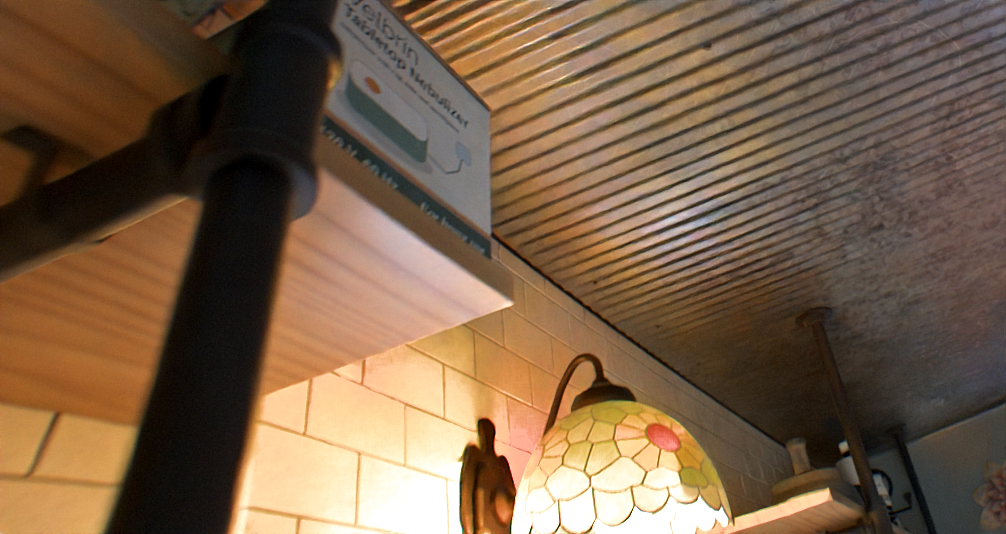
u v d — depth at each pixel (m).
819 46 0.877
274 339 0.367
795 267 1.278
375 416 0.623
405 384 0.685
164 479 0.140
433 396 0.720
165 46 0.223
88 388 0.358
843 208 1.172
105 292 0.303
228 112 0.208
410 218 0.333
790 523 1.056
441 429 0.708
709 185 1.028
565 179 0.932
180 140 0.214
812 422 2.005
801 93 0.930
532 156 0.883
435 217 0.382
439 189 0.398
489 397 0.818
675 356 1.425
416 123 0.401
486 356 0.851
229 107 0.210
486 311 0.397
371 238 0.325
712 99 0.891
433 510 0.639
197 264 0.176
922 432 2.472
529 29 0.747
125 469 0.142
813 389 1.800
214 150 0.193
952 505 2.342
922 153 1.113
